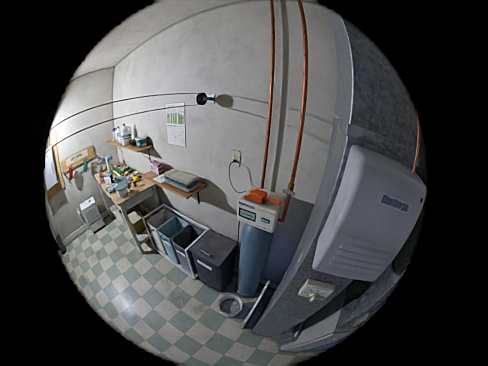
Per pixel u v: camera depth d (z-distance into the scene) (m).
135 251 1.875
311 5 0.416
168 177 1.401
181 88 1.192
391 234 0.172
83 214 1.700
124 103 1.761
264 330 0.901
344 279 0.375
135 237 1.721
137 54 1.300
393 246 0.171
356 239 0.217
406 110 0.148
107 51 0.913
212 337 1.002
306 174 0.974
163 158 1.658
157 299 1.315
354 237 0.219
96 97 1.634
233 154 1.188
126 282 1.386
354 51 0.171
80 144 1.639
